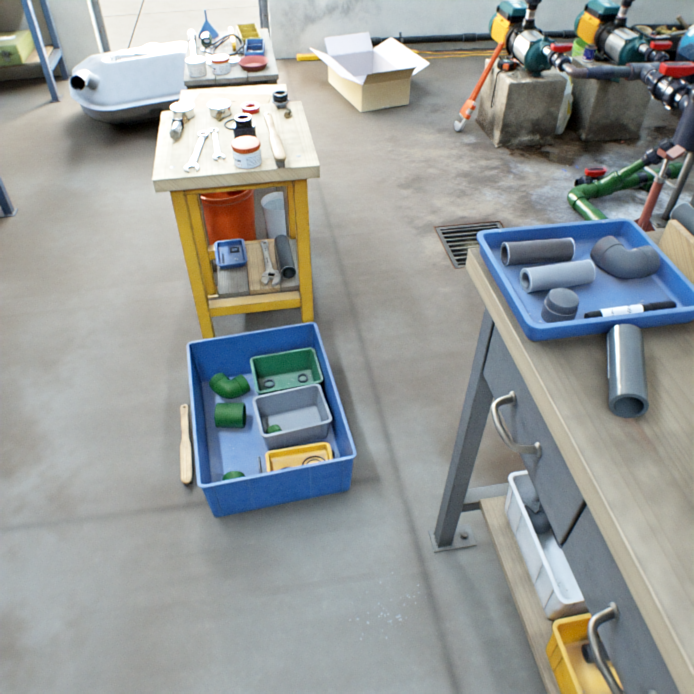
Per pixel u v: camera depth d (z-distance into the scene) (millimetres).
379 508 1541
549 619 1125
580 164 2876
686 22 3910
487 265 866
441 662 1270
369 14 3815
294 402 1740
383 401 1799
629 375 665
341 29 3853
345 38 3540
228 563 1432
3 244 2395
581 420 672
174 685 1234
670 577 539
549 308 770
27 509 1532
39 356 1934
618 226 912
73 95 2951
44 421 1741
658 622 522
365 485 1590
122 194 2669
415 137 3073
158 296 2153
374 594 1378
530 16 2789
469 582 1398
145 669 1256
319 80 3642
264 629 1320
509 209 2574
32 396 1811
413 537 1482
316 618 1339
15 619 1327
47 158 2930
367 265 2283
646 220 2335
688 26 3918
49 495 1563
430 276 2235
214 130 1633
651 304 789
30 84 3658
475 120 3225
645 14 4089
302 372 1873
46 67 3308
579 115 3070
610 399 664
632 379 660
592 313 777
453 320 2059
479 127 3164
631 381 658
